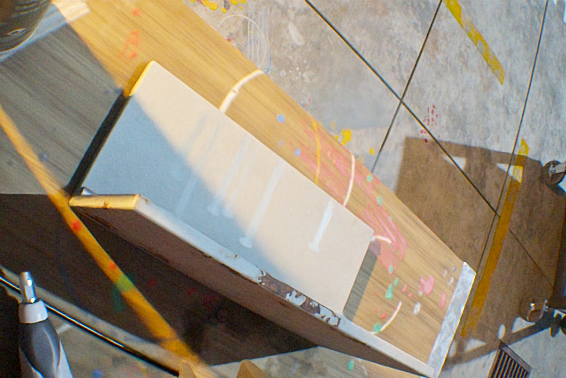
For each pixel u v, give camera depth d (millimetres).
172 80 350
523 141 2139
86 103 321
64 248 313
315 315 282
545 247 2282
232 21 1270
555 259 2359
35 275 301
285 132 417
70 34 313
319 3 1440
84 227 321
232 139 379
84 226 321
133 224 258
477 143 1909
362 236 456
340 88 1485
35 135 301
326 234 432
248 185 387
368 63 1556
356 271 452
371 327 475
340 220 441
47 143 306
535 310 2054
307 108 1412
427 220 1719
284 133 416
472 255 1887
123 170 330
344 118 1491
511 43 2106
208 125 367
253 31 1304
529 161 2174
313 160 434
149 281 348
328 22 1464
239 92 391
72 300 315
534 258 2210
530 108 2192
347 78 1501
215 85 379
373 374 478
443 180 1773
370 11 1565
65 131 313
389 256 489
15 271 293
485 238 1942
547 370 2364
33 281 283
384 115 1593
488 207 1954
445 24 1803
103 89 328
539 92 2258
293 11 1385
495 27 2026
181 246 253
